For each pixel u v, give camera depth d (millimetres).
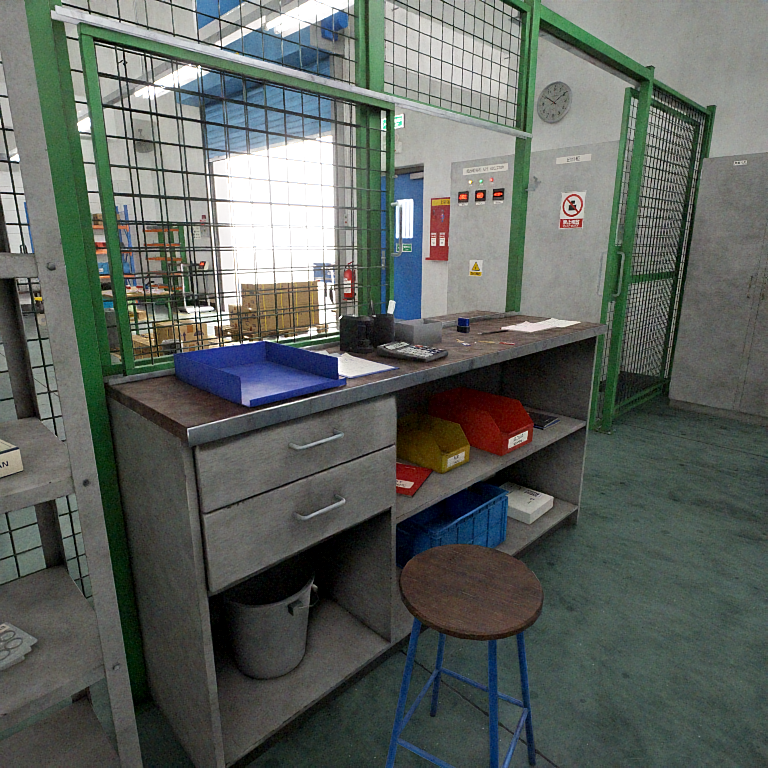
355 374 1295
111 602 910
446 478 1698
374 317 1614
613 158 4058
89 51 1064
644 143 3077
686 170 3856
